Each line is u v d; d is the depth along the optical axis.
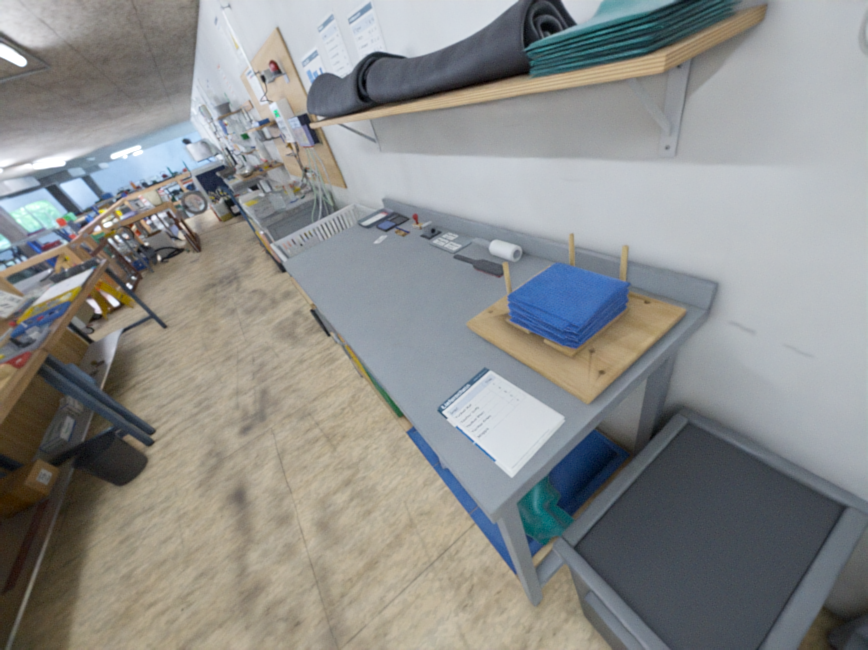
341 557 1.383
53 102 4.103
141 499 1.930
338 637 1.183
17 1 1.865
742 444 0.753
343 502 1.565
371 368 0.879
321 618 1.240
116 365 3.377
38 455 2.180
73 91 3.955
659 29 0.416
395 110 0.878
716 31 0.412
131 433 2.171
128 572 1.603
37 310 2.420
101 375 2.811
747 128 0.532
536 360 0.708
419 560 1.294
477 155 1.070
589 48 0.476
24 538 1.655
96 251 4.649
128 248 5.682
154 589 1.503
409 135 1.324
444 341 0.879
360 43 1.250
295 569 1.398
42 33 2.322
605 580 0.653
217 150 8.081
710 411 0.882
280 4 1.610
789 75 0.468
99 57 3.173
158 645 1.326
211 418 2.310
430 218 1.500
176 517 1.766
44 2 1.968
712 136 0.572
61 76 3.304
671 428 0.822
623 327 0.710
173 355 3.190
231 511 1.699
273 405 2.230
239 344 2.990
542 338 0.752
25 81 3.086
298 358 2.564
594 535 0.713
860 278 0.521
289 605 1.303
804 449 0.736
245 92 3.205
